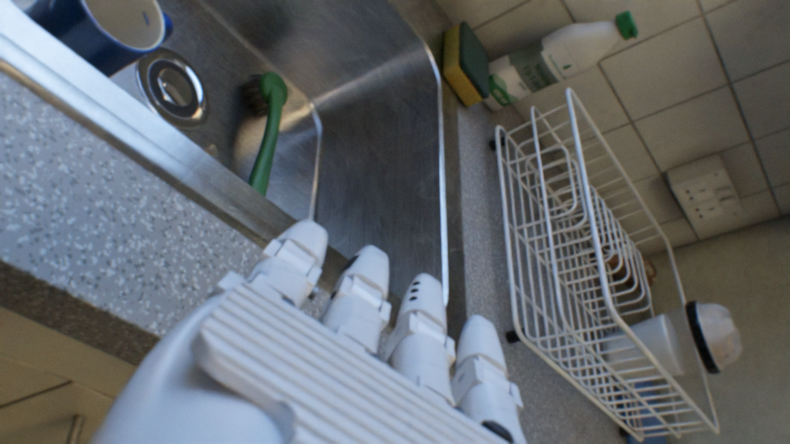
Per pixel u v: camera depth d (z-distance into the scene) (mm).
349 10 782
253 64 809
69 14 492
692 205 1202
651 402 1152
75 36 499
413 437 83
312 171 839
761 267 1257
